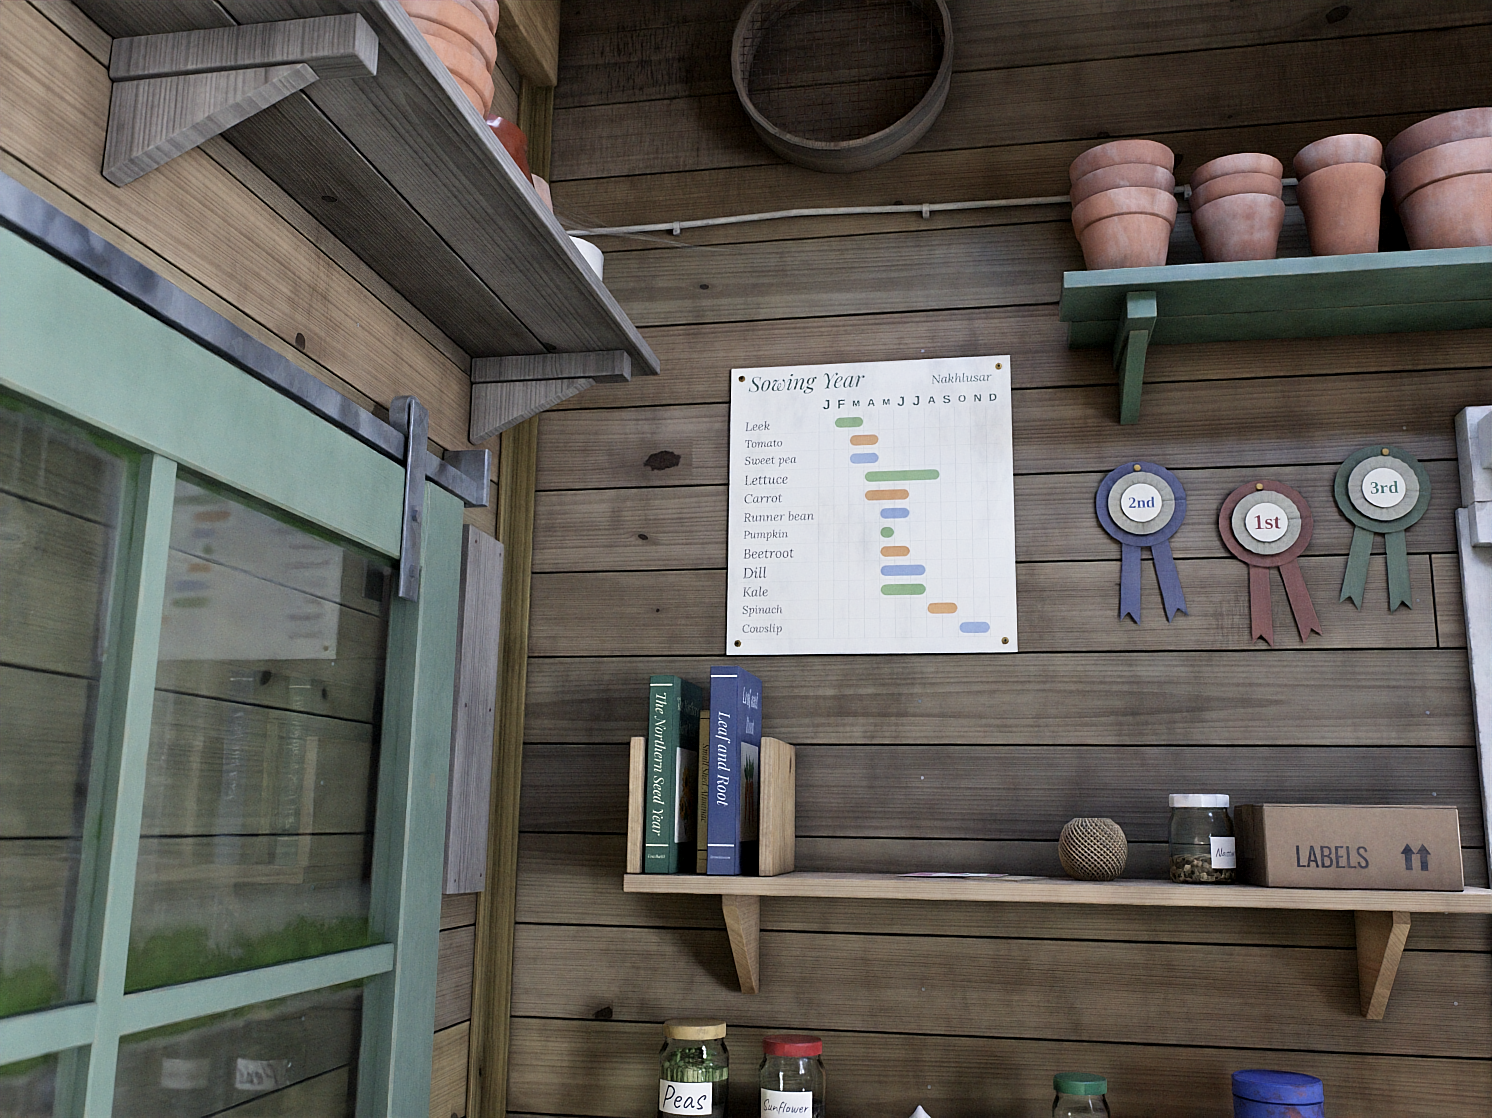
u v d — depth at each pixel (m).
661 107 1.913
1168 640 1.635
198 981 1.026
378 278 1.462
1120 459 1.690
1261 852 1.421
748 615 1.737
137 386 0.956
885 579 1.712
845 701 1.696
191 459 1.019
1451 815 1.387
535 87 1.950
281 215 1.265
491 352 1.698
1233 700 1.608
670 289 1.854
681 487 1.795
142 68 1.007
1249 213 1.550
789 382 1.789
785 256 1.831
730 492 1.775
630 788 1.542
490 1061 1.684
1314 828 1.403
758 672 1.725
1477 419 1.573
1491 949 1.503
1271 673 1.605
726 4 1.926
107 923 0.919
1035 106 1.805
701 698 1.713
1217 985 1.549
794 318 1.816
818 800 1.679
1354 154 1.539
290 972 1.156
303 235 1.308
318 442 1.212
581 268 1.441
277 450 1.142
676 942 1.677
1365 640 1.592
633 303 1.860
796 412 1.779
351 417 1.291
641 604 1.772
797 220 1.839
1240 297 1.549
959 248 1.785
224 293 1.165
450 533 1.502
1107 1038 1.560
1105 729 1.629
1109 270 1.524
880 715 1.684
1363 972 1.498
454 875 1.588
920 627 1.692
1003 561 1.688
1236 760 1.594
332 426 1.239
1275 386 1.671
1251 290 1.529
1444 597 1.584
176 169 1.100
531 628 1.795
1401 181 1.569
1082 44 1.809
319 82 1.077
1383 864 1.387
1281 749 1.587
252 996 1.096
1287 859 1.400
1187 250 1.726
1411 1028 1.502
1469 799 1.538
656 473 1.806
